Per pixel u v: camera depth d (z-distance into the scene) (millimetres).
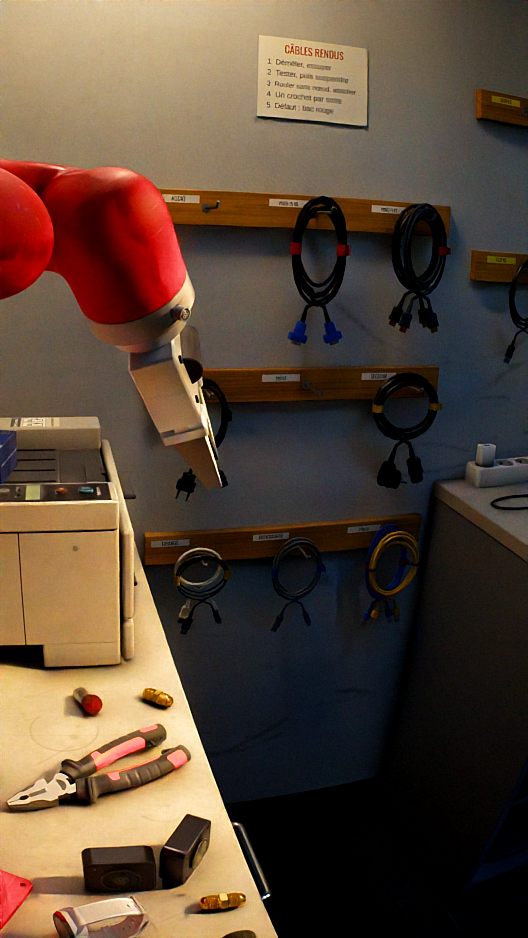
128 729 738
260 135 1236
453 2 1250
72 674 838
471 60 1281
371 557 1366
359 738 1569
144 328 478
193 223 1224
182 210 1216
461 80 1286
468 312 1387
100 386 1273
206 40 1183
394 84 1263
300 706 1509
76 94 1162
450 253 1256
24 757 677
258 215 1243
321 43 1218
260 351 1317
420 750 1427
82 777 640
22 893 475
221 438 1272
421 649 1467
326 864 1390
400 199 1311
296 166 1260
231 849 558
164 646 912
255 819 1557
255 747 1512
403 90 1268
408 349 1376
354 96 1250
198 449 569
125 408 1290
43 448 1093
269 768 1536
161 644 916
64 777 630
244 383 1301
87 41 1145
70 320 1239
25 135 1160
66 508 801
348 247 1249
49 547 807
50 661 838
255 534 1368
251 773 1529
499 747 1135
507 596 1173
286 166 1257
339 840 1474
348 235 1305
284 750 1531
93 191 433
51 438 1092
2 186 382
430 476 1446
